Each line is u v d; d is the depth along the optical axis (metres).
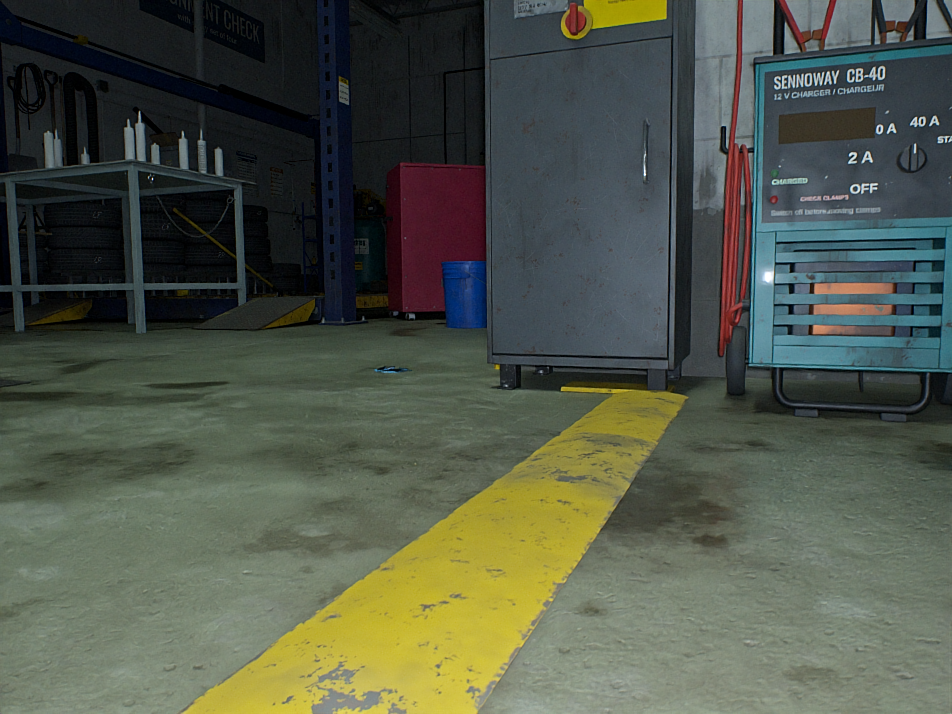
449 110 11.390
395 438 1.150
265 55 9.995
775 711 0.405
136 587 0.583
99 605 0.550
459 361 2.303
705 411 1.364
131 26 7.866
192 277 8.048
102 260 6.721
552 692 0.428
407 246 4.957
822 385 1.690
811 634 0.494
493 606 0.526
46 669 0.456
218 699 0.414
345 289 4.570
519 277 1.624
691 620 0.518
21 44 5.869
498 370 2.051
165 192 4.812
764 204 1.269
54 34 7.009
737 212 1.489
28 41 5.889
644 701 0.418
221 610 0.541
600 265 1.554
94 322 5.246
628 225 1.524
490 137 1.622
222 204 8.113
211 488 0.872
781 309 1.528
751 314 1.295
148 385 1.803
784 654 0.468
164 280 7.051
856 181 1.213
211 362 2.345
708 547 0.661
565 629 0.507
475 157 11.306
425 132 11.575
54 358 2.532
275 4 10.159
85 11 7.305
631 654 0.471
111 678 0.446
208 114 9.010
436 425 1.254
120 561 0.639
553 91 1.555
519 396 1.570
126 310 5.205
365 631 0.484
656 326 1.523
